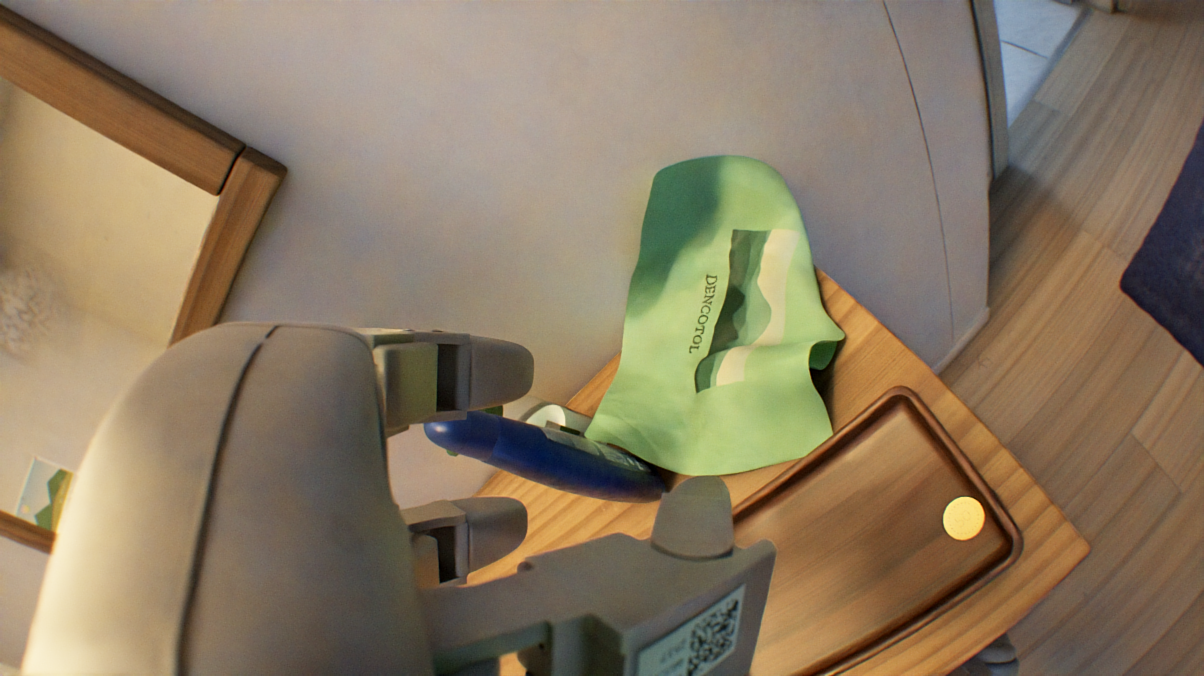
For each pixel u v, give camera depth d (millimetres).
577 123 286
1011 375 765
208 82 178
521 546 419
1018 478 187
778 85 316
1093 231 687
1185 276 488
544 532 407
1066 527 157
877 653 186
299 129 220
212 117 191
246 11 165
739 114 323
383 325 327
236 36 171
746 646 64
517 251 332
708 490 98
